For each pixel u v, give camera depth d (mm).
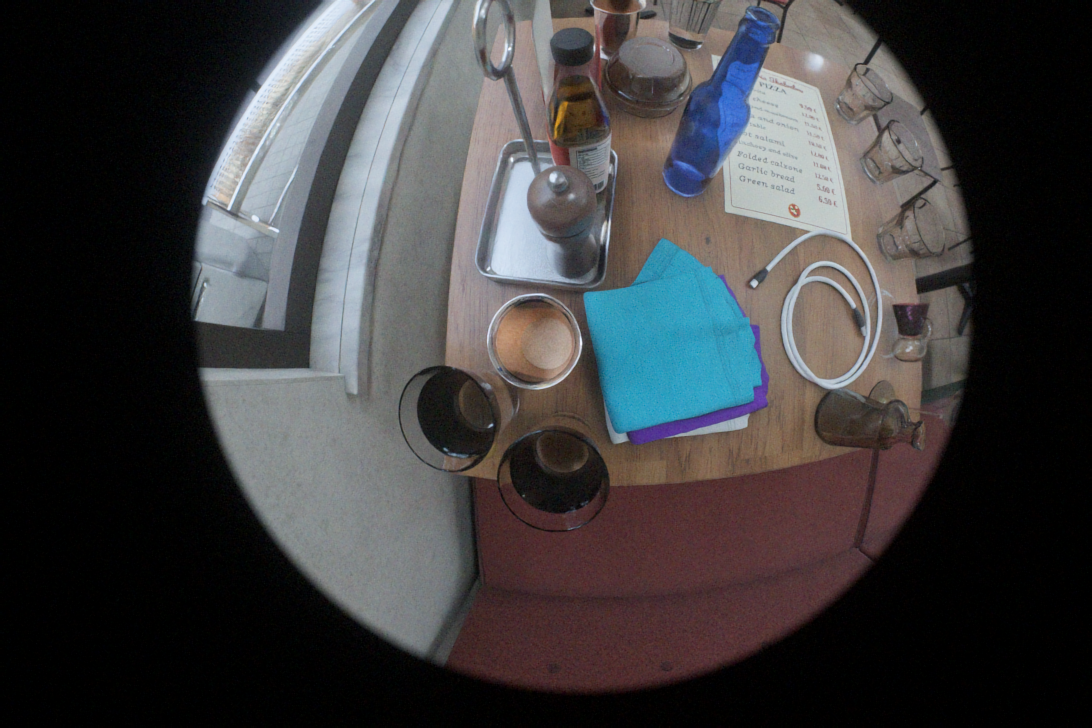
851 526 521
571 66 174
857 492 538
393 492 398
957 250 1086
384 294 423
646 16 1304
